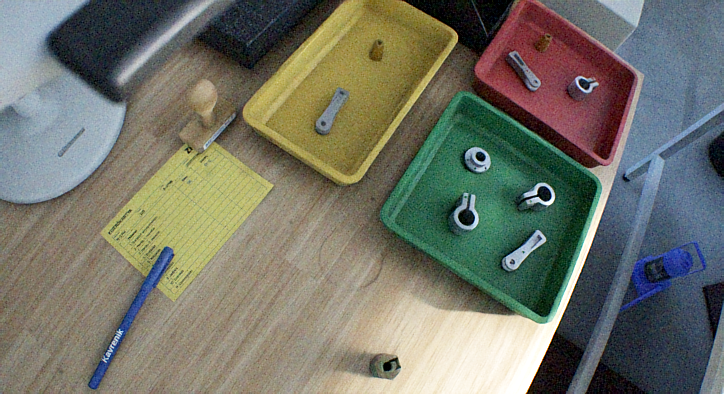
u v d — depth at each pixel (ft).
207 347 1.230
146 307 1.242
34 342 1.144
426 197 1.485
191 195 1.383
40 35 0.233
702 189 5.387
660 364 4.377
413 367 1.291
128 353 1.186
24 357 1.122
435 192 1.496
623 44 6.161
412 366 1.292
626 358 4.354
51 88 1.348
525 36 1.837
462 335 1.345
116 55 0.232
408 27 1.726
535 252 1.470
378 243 1.415
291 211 1.413
